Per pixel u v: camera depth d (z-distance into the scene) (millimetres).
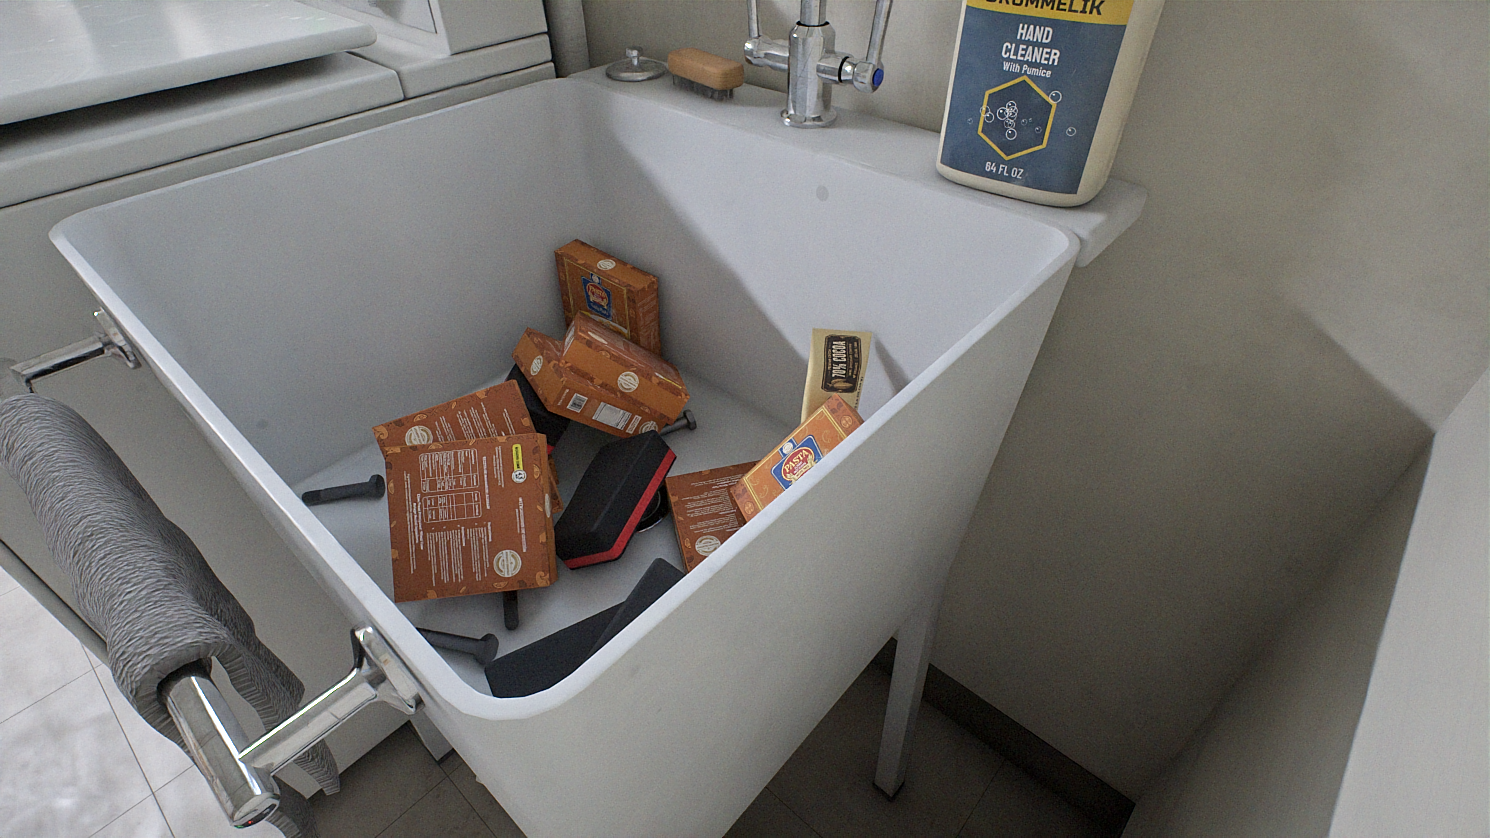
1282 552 664
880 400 709
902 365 671
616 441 751
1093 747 966
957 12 623
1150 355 656
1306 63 488
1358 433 575
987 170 552
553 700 253
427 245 771
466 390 876
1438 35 441
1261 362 597
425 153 732
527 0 786
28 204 563
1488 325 491
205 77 635
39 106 566
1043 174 530
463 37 753
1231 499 672
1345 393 568
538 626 635
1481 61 435
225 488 769
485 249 823
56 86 572
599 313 881
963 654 1057
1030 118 514
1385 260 511
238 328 667
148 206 586
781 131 674
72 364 508
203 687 312
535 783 293
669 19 842
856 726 1150
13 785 1098
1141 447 707
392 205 728
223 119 631
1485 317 490
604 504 652
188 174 630
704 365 875
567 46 908
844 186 627
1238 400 624
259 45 658
